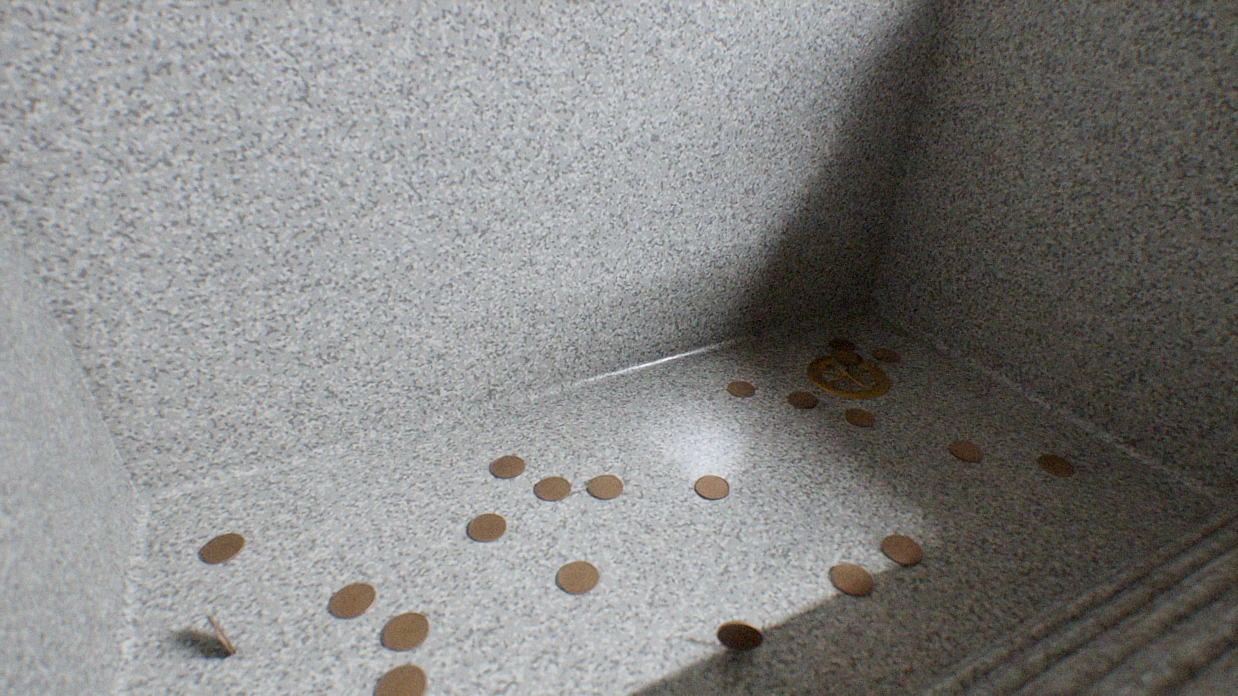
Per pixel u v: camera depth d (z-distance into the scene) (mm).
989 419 518
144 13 319
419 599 365
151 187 352
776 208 562
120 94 329
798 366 580
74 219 343
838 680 329
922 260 611
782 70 501
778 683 327
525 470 457
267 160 371
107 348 378
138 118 336
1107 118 454
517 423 502
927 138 579
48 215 338
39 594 268
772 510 429
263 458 452
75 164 333
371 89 379
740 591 374
